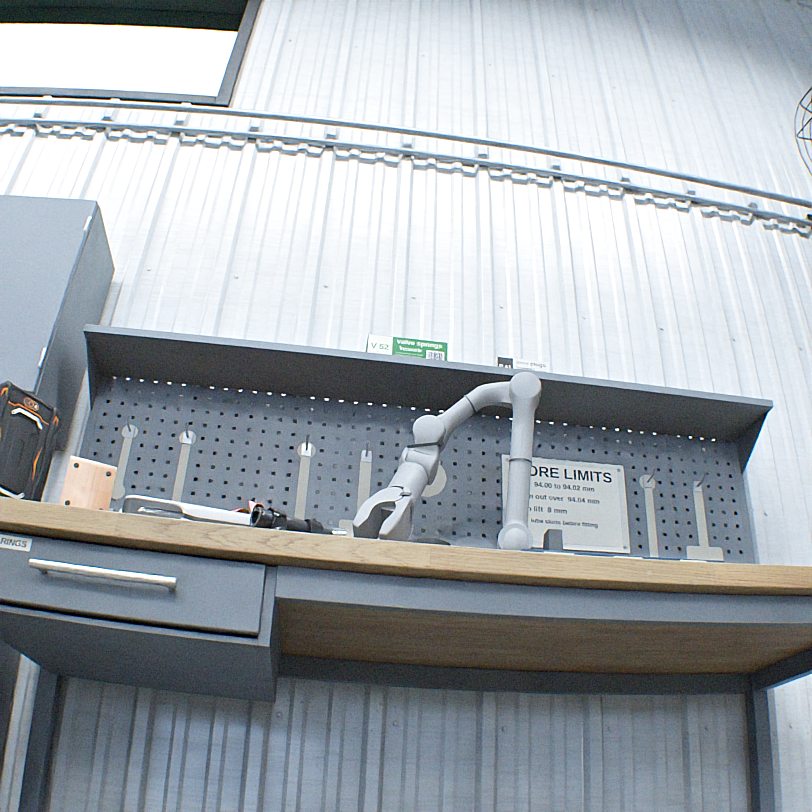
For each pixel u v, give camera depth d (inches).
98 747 63.66
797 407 92.14
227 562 44.75
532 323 92.69
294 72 109.83
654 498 81.02
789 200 107.76
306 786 64.93
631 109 116.11
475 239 98.00
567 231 99.87
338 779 65.42
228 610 43.39
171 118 102.55
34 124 98.37
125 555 44.07
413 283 93.26
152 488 74.53
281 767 65.47
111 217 92.75
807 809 67.80
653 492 81.35
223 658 47.65
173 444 77.07
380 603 45.00
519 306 93.50
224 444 77.82
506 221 100.01
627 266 99.41
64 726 64.05
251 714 66.81
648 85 120.73
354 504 76.53
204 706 67.19
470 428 82.29
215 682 56.37
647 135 113.80
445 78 113.73
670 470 84.40
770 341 96.47
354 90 109.64
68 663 55.67
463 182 102.83
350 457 78.93
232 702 67.73
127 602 42.75
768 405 78.76
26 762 59.46
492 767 66.94
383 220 97.61
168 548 44.17
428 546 45.39
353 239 95.46
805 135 121.29
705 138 115.93
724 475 83.52
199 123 102.59
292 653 67.55
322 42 114.32
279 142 102.02
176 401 79.42
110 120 100.22
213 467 78.39
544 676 69.97
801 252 105.94
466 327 91.11
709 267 100.53
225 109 100.43
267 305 89.11
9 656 63.41
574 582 46.06
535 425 83.48
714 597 47.65
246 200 96.48
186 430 76.26
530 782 67.28
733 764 69.84
